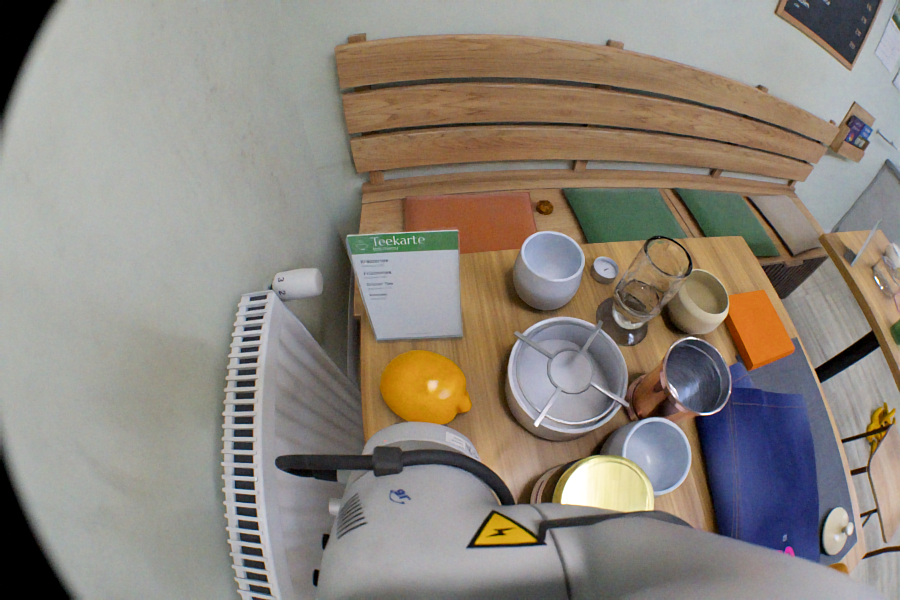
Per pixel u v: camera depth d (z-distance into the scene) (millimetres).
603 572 72
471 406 330
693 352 340
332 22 523
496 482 135
